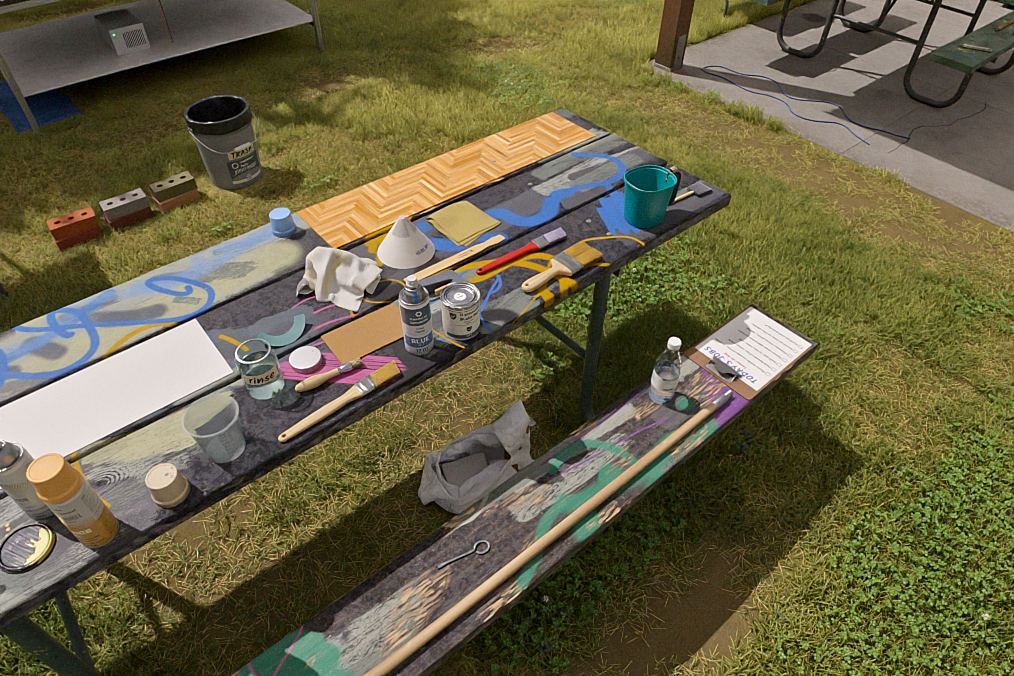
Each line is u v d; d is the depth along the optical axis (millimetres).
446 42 4712
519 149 2086
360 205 1851
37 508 1122
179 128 3735
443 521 1994
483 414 2292
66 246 2918
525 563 1414
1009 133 3849
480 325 1513
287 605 1798
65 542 1113
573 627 1772
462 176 1967
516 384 2393
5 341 1458
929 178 3452
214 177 3264
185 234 3025
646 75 4263
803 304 2709
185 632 1744
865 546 1912
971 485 2052
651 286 2728
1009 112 4055
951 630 1755
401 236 1754
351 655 1285
